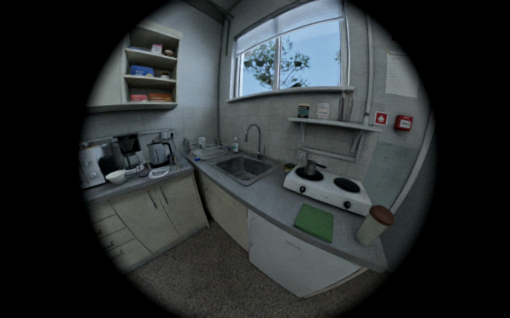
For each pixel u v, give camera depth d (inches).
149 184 20.01
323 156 28.74
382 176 18.71
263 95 35.05
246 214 22.04
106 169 13.93
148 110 28.92
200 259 27.79
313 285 12.86
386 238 18.01
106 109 15.20
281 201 18.23
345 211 14.62
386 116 15.63
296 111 30.60
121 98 15.37
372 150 19.62
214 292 18.51
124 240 14.48
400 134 14.29
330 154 26.78
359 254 7.47
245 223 23.66
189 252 29.26
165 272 19.76
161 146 28.01
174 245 30.02
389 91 13.63
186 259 26.40
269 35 28.19
